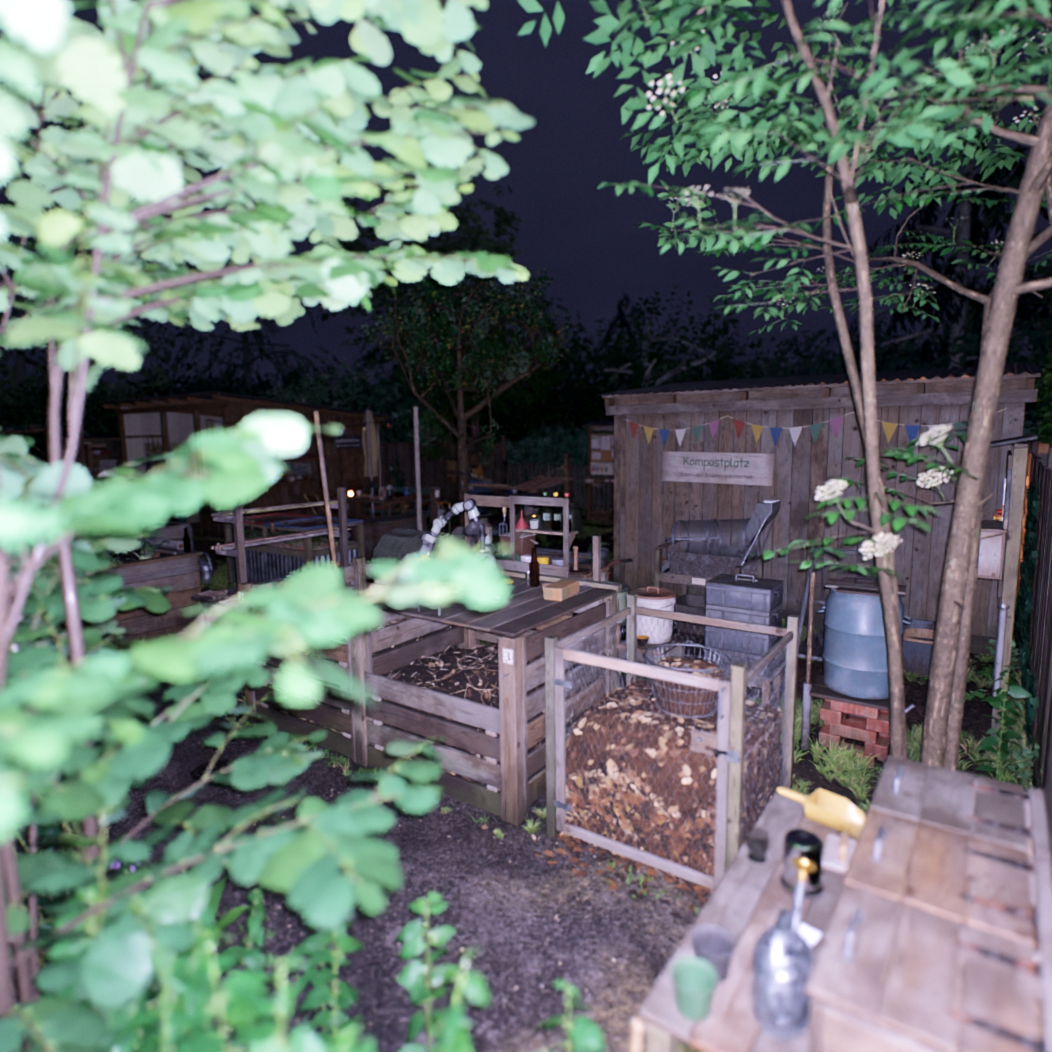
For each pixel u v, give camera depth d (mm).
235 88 1358
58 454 1571
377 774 1437
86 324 1288
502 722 3171
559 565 4700
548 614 3356
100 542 1856
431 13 1688
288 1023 2138
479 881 2811
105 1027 1264
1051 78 2930
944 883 1532
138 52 1323
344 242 20851
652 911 2619
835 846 2004
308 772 3748
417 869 2892
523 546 5290
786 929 1513
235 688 1623
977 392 2584
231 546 4585
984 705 4517
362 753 3806
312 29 2047
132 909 1258
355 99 1910
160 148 1413
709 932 1601
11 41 1380
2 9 839
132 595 2147
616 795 2939
